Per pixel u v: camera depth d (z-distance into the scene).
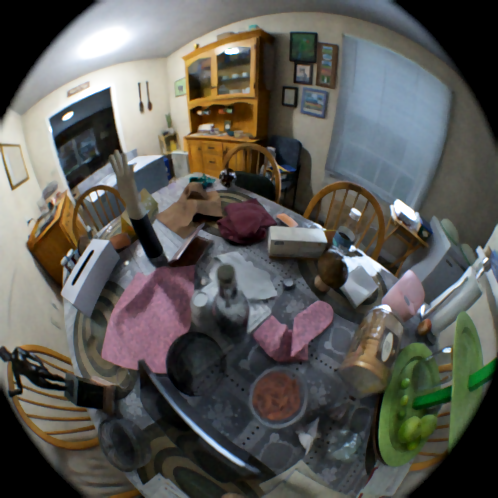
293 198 2.041
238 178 0.974
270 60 0.919
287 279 0.459
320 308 0.403
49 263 0.682
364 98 0.772
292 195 2.024
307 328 0.357
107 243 0.438
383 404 0.174
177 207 0.692
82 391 0.133
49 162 0.787
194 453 0.142
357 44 0.399
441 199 0.669
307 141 1.469
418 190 0.854
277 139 1.565
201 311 0.327
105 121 3.272
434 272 0.706
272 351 0.312
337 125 1.131
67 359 0.324
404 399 0.152
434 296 0.755
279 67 1.039
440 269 0.643
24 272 0.310
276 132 1.616
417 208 0.957
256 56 0.873
